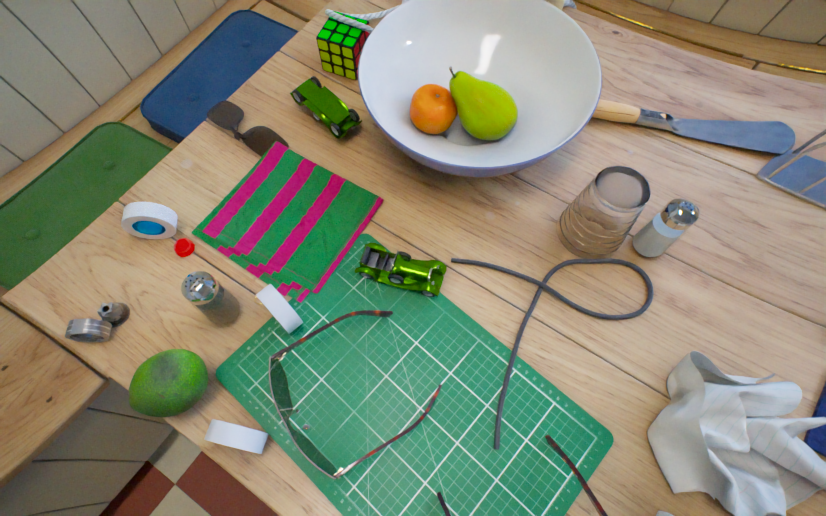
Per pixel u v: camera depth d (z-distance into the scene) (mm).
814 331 534
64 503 952
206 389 517
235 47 1074
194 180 628
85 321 514
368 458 483
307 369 521
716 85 675
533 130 613
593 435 489
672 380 499
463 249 580
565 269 567
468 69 668
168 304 558
